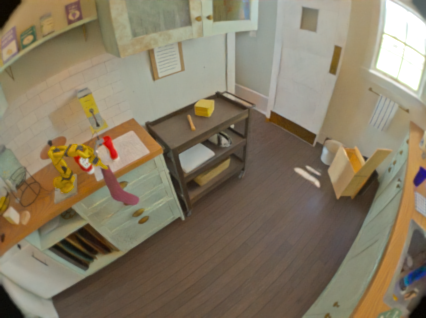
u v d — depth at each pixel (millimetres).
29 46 497
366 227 1236
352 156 1806
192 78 1487
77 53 824
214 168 1884
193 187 1734
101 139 756
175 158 1201
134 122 1270
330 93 1816
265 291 1225
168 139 1289
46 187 857
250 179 2030
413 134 1109
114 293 1192
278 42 1984
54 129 940
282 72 2182
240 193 1906
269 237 1554
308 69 1886
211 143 1705
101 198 982
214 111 1528
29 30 467
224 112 1511
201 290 1257
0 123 617
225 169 1879
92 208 958
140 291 1230
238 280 1306
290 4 1577
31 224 672
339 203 1734
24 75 640
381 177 1820
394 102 1339
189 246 1526
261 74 2645
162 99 1412
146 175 1128
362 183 1581
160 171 1192
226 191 1931
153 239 1570
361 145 1938
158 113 1456
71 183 829
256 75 2727
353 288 673
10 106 641
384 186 1404
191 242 1552
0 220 636
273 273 1324
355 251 1075
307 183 1950
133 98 1245
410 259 507
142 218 1299
